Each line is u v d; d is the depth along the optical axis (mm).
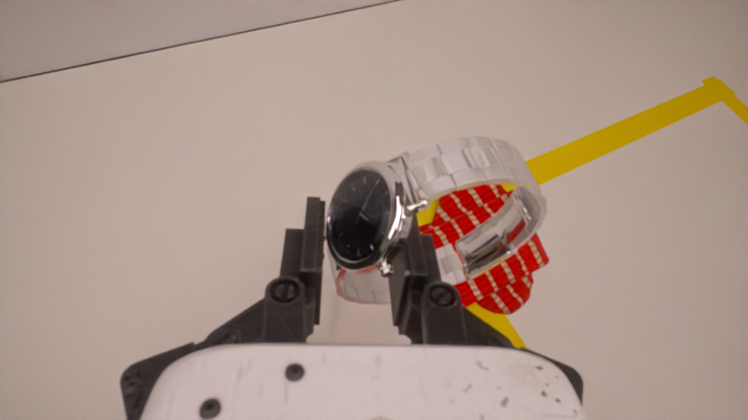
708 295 447
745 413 393
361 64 514
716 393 397
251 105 456
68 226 361
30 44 401
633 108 568
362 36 538
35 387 304
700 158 545
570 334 398
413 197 160
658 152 536
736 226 501
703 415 384
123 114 422
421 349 115
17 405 297
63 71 433
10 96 409
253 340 134
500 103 526
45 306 329
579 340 397
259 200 405
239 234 385
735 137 578
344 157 446
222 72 470
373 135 466
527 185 170
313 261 150
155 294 348
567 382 116
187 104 441
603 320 411
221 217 390
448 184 158
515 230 208
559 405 109
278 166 426
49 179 377
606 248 452
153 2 427
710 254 474
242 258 375
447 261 232
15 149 385
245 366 106
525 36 598
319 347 112
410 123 484
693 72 631
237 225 389
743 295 455
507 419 104
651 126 556
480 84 536
